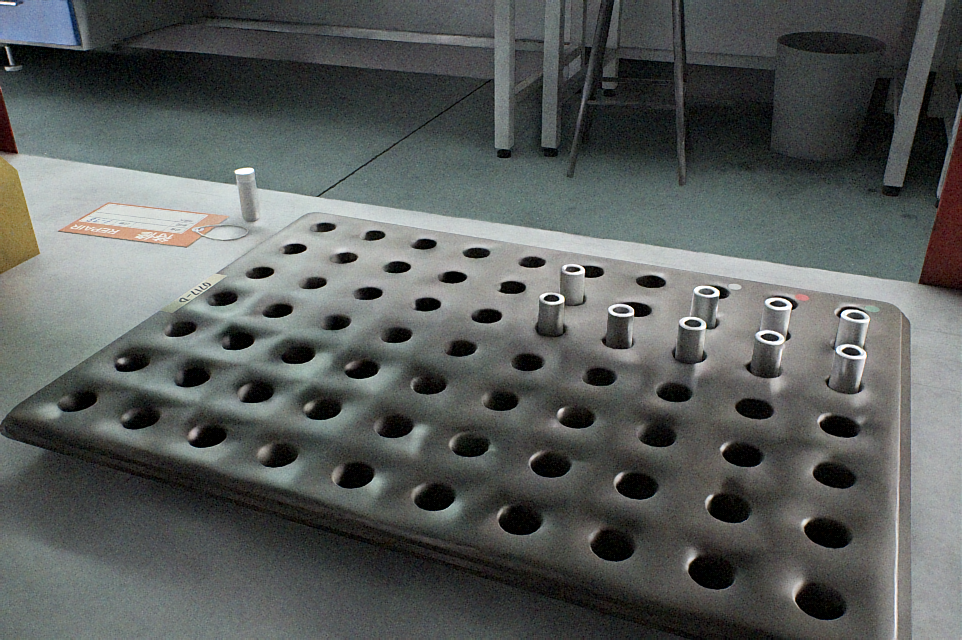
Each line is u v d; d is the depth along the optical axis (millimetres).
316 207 720
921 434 451
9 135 840
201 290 546
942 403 474
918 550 380
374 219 698
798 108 2251
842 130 2252
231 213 711
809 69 2189
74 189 760
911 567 372
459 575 370
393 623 348
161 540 389
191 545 386
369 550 383
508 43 2188
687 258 631
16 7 2690
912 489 414
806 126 2260
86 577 371
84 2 2668
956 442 445
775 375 460
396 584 366
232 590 364
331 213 709
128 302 581
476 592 361
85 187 764
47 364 516
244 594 362
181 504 410
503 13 2159
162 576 371
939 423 459
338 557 379
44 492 418
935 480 420
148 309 573
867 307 520
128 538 391
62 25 2659
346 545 385
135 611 355
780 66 2264
